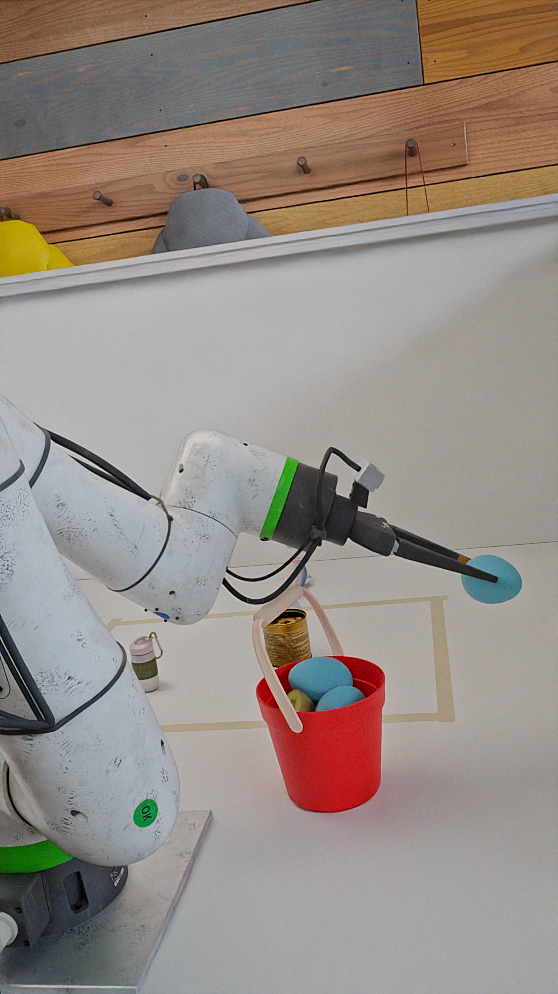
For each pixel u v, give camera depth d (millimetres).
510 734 1165
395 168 2102
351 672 1127
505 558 1872
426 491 1959
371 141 2097
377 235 1812
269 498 1029
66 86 2198
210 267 1922
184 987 806
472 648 1447
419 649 1472
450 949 808
